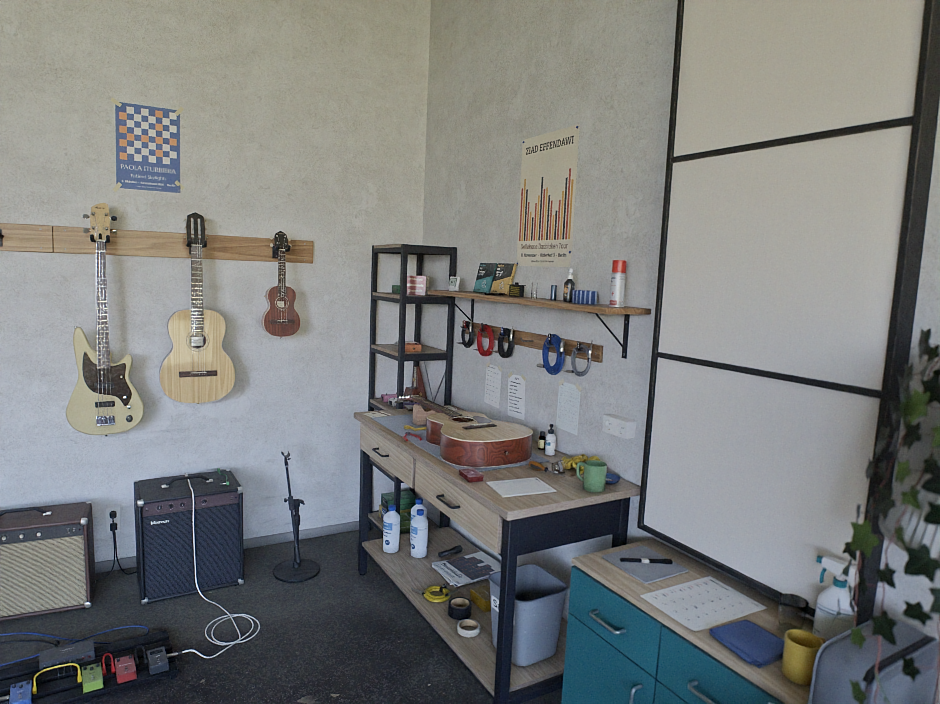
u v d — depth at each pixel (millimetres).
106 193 3039
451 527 3664
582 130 2556
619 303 2241
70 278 3010
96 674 2312
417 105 3782
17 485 3008
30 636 2651
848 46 1544
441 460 2513
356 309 3761
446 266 3639
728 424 1891
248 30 3259
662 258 2095
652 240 2238
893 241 1470
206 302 3336
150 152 3110
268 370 3547
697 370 1994
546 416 2822
